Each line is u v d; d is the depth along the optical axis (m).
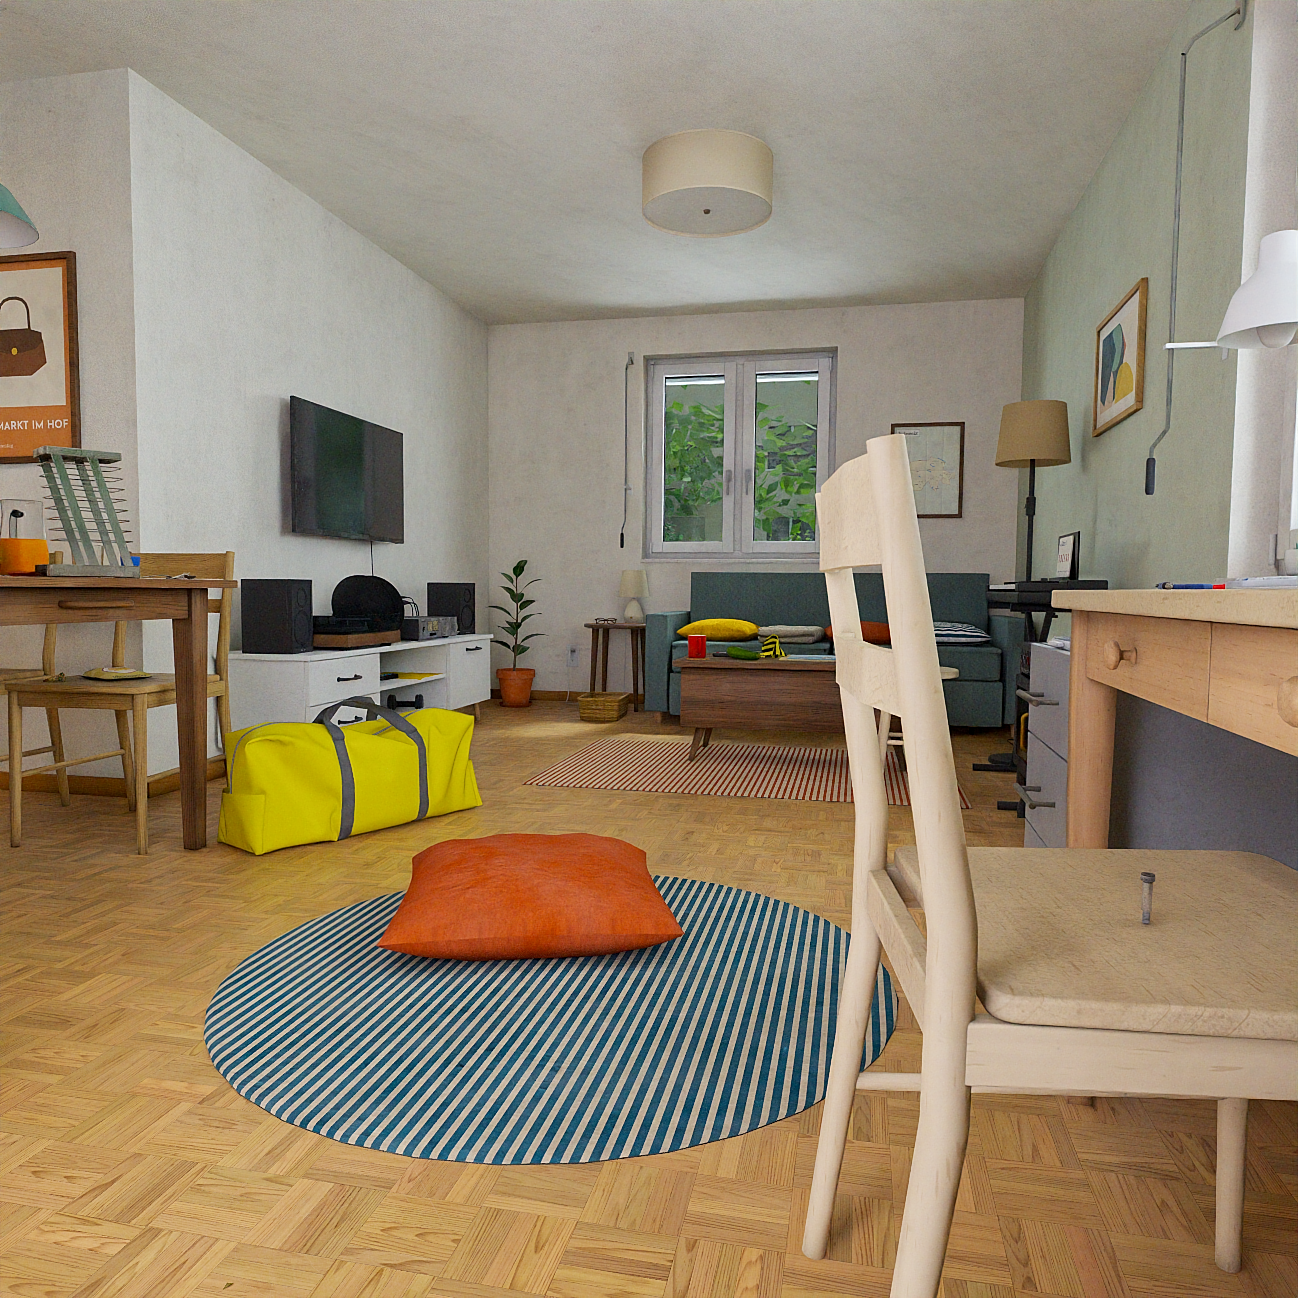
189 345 3.441
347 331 4.491
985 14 2.799
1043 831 1.672
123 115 3.142
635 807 3.210
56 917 2.102
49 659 3.063
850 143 3.614
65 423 3.246
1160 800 1.414
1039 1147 1.265
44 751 3.056
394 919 1.820
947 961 0.652
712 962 1.867
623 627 5.613
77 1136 1.270
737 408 5.976
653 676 5.169
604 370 6.028
